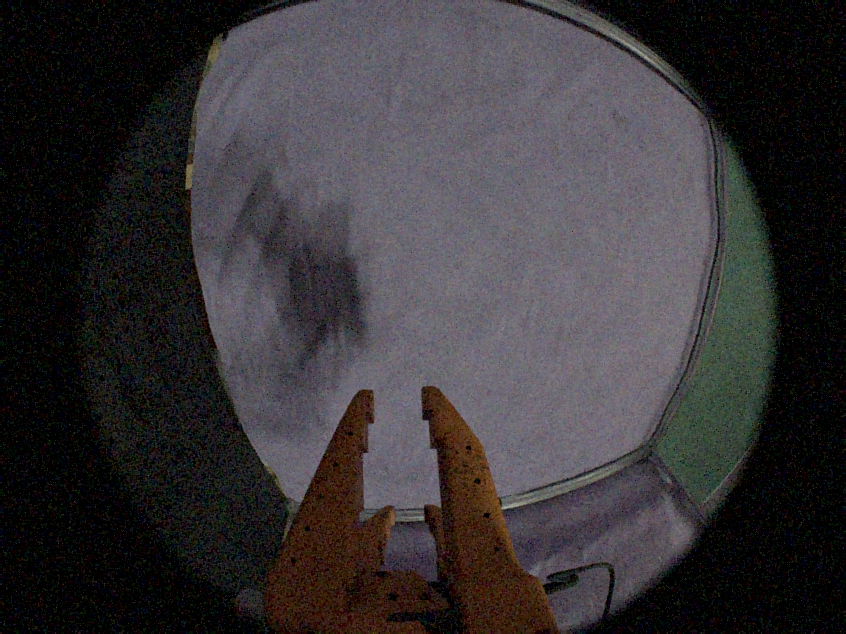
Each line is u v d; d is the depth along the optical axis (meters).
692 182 0.232
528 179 0.229
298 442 0.321
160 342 0.166
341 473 0.055
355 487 0.053
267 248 0.236
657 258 0.280
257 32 0.125
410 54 0.170
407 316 0.282
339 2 0.126
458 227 0.249
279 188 0.212
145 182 0.115
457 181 0.227
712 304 0.304
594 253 0.272
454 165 0.221
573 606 0.170
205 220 0.209
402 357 0.298
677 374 0.379
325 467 0.055
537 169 0.225
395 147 0.210
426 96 0.195
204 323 0.507
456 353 0.302
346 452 0.059
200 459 0.193
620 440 0.429
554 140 0.214
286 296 0.261
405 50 0.167
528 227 0.253
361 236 0.244
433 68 0.181
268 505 0.311
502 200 0.237
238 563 0.167
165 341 0.174
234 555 0.170
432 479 0.390
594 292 0.293
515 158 0.220
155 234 0.149
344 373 0.296
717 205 0.246
